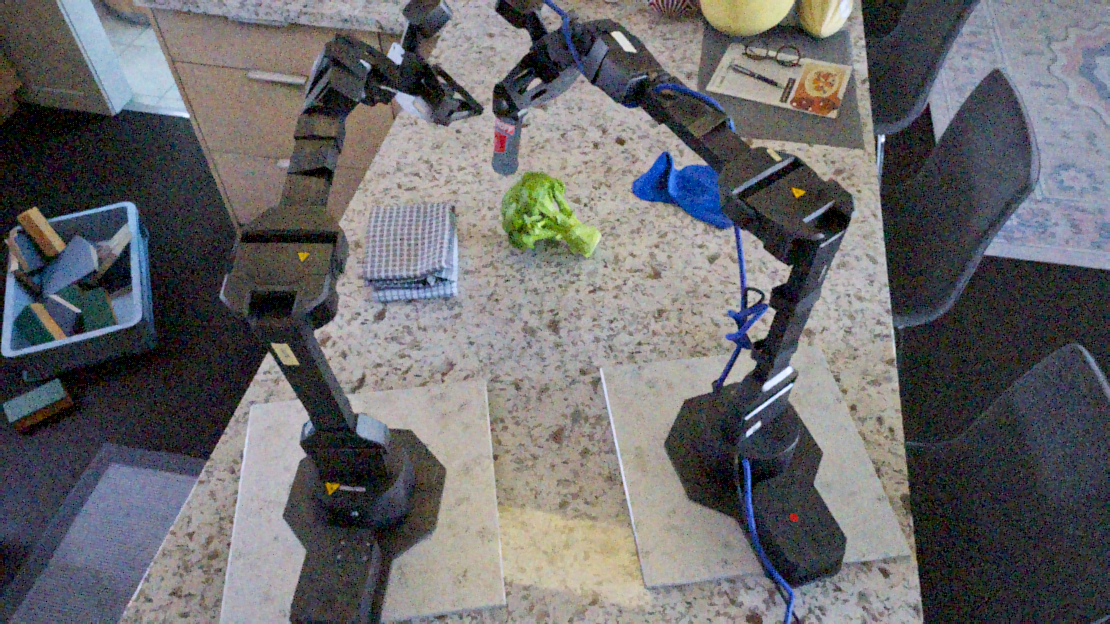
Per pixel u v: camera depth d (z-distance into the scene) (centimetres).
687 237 144.3
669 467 112.4
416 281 132.4
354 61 89.7
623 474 111.8
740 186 82.7
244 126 233.3
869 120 166.7
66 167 302.1
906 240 179.5
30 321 234.5
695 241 143.6
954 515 134.6
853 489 110.1
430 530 105.8
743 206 81.3
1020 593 115.2
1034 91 329.9
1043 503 115.7
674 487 110.4
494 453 115.3
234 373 238.9
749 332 129.7
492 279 137.8
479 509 108.4
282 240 79.2
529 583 102.8
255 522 107.4
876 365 125.3
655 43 186.7
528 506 109.8
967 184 164.0
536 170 156.8
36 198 290.6
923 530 134.9
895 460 114.2
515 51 184.8
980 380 235.8
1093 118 317.6
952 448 140.8
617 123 166.7
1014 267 265.7
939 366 239.2
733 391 110.6
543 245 143.1
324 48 88.0
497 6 99.8
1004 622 116.6
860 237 144.0
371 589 98.7
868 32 361.7
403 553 104.4
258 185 250.2
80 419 228.6
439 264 129.7
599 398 121.4
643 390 121.1
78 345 235.0
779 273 138.3
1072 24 363.3
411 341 128.9
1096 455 107.9
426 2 96.0
